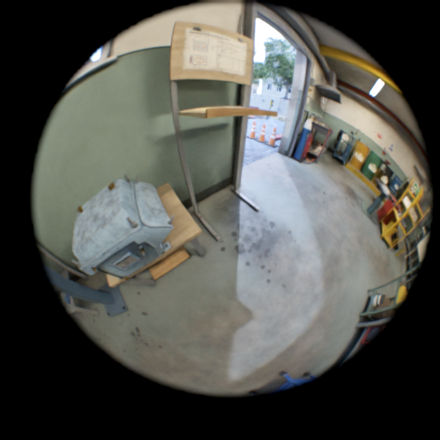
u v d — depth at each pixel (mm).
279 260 830
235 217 1111
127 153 471
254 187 1417
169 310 494
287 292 637
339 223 1070
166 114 502
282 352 236
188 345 299
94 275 416
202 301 593
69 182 191
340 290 530
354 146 2041
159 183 763
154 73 264
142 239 261
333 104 2035
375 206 1026
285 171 1731
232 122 866
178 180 876
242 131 823
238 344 347
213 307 568
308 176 1708
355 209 1243
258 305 584
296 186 1492
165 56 207
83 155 233
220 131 854
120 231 205
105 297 287
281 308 549
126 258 249
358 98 1091
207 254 853
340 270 676
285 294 628
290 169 1793
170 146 661
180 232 504
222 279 724
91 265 126
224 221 1075
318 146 2588
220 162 1083
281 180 1556
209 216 1103
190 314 506
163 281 649
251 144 2407
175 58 202
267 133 3277
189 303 567
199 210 1144
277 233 1006
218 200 1246
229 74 417
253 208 1196
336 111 2116
